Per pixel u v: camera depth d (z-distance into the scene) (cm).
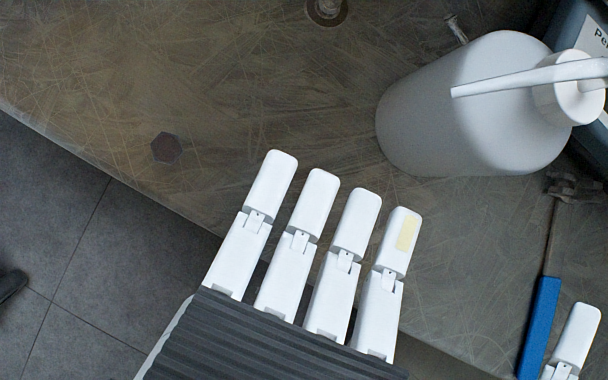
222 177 32.6
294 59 33.2
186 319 12.7
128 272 117.9
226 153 32.6
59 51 30.2
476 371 69.1
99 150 31.0
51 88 30.3
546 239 37.3
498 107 20.9
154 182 31.8
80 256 115.6
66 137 30.6
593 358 39.1
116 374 118.0
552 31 31.5
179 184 32.1
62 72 30.4
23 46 29.7
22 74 29.8
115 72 31.0
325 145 33.7
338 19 33.1
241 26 32.4
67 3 30.2
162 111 31.7
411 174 34.2
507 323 37.0
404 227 20.8
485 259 36.3
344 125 33.9
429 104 25.1
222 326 13.3
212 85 32.2
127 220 117.5
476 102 21.5
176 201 32.1
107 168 31.4
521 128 20.8
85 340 116.3
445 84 23.4
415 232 20.9
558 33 30.4
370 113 34.2
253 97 32.8
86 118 30.8
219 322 13.3
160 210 118.9
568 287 38.0
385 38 34.3
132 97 31.3
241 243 18.6
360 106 34.1
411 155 30.0
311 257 19.4
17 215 112.2
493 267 36.5
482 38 22.3
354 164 34.2
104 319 117.1
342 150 34.0
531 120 20.4
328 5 31.3
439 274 35.6
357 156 34.2
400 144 30.4
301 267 18.8
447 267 35.7
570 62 11.5
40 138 112.7
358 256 20.3
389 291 19.9
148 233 118.6
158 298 119.5
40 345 114.0
